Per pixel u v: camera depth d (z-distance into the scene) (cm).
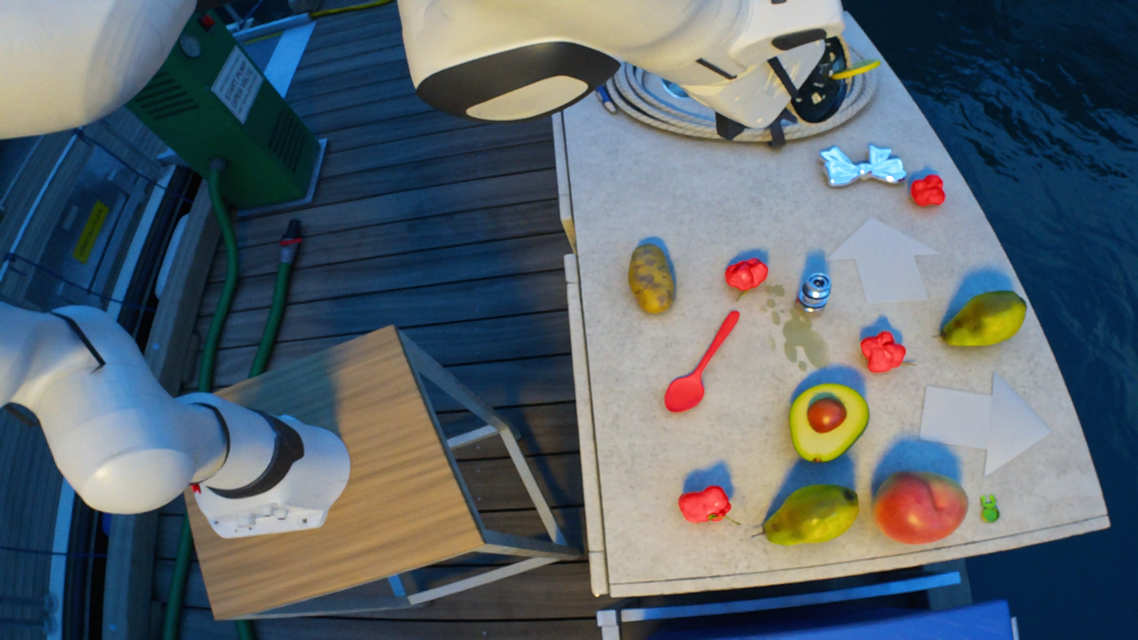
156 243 213.9
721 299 68.6
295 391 83.5
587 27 27.4
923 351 61.3
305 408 81.8
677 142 81.7
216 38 153.9
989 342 57.3
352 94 230.7
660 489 59.2
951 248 66.7
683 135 82.2
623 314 69.7
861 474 56.3
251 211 202.3
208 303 187.2
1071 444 53.1
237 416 59.7
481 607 128.0
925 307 63.7
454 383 105.5
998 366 58.8
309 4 271.0
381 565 69.1
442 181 195.1
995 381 58.0
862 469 56.5
